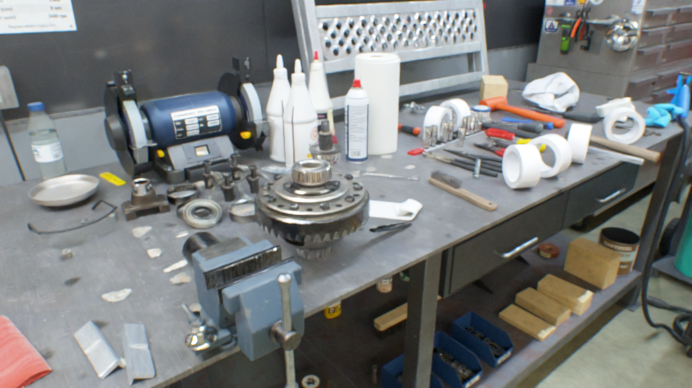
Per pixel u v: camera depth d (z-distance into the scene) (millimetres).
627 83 2370
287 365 605
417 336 1103
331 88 2008
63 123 1428
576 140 1296
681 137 1826
